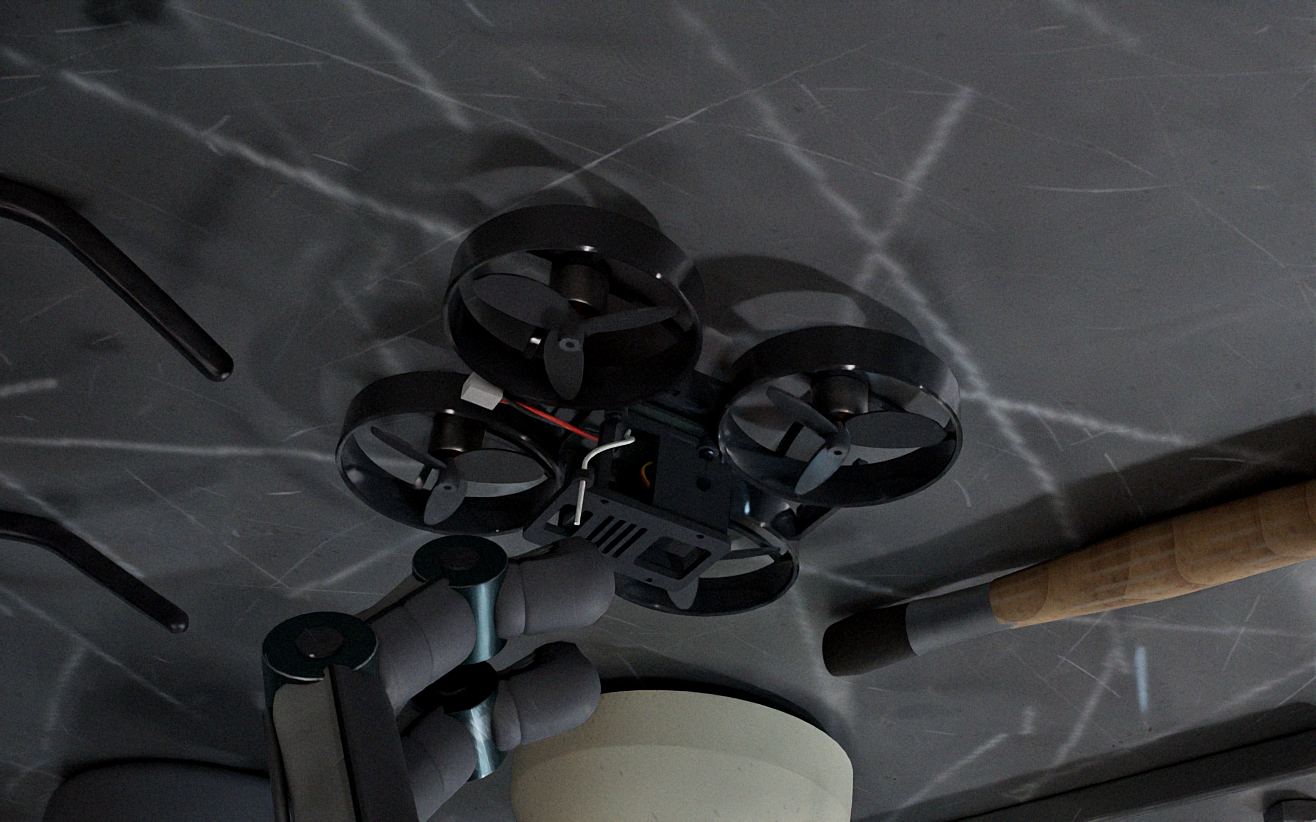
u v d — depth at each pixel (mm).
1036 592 353
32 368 335
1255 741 427
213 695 459
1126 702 415
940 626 368
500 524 346
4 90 270
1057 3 237
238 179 283
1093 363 304
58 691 466
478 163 275
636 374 305
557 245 268
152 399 341
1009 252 281
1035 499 343
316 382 331
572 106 262
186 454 357
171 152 279
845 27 244
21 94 271
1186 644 388
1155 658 395
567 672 257
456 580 245
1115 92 250
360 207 286
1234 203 267
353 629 232
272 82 263
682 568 320
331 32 254
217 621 422
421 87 262
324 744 212
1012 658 401
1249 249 276
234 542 387
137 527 385
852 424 305
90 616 426
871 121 259
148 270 306
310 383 331
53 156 282
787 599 387
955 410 299
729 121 262
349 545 384
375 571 393
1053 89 251
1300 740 418
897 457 326
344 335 317
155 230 296
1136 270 282
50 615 427
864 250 284
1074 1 237
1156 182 265
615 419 307
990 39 244
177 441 353
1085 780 456
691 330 296
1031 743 439
